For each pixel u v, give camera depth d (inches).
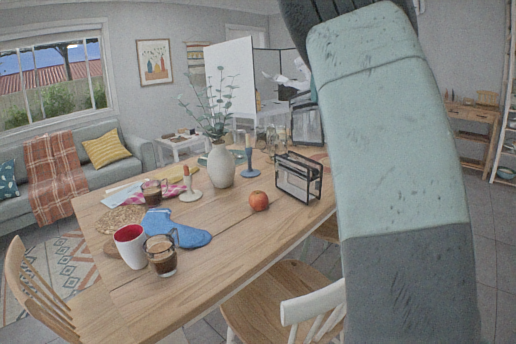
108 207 36.07
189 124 151.91
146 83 125.79
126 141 111.58
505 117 77.49
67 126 101.52
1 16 67.24
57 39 89.48
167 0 120.35
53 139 89.09
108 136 102.14
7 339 35.42
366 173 5.01
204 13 139.54
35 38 82.12
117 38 108.55
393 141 4.76
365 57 5.26
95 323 27.77
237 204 35.23
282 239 27.03
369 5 5.28
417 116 4.52
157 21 120.77
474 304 3.43
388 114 4.87
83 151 98.04
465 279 3.56
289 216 31.34
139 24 114.36
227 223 30.82
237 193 38.47
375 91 5.08
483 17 81.78
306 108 25.04
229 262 24.06
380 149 4.90
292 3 6.17
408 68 4.68
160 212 33.00
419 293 3.99
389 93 4.89
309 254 65.40
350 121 5.34
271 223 30.18
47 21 82.48
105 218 32.42
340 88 5.55
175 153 120.24
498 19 76.73
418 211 4.30
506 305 35.79
